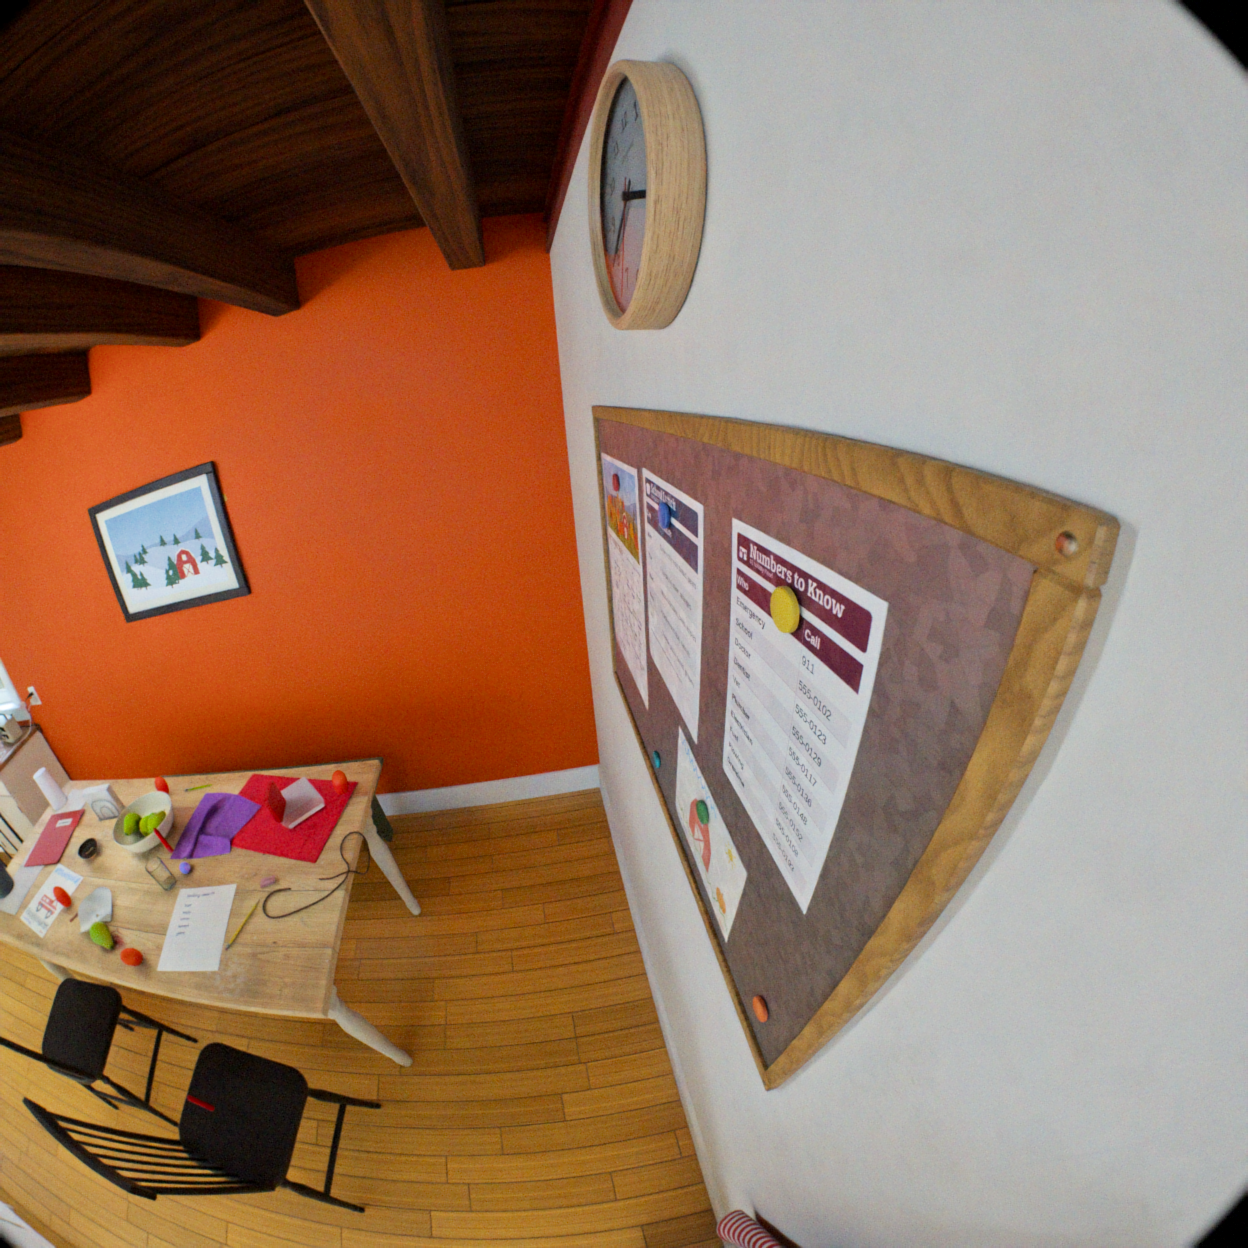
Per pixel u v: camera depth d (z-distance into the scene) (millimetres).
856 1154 210
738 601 376
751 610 354
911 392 166
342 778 1302
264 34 210
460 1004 1368
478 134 688
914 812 191
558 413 1556
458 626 1844
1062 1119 71
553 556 1787
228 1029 1116
